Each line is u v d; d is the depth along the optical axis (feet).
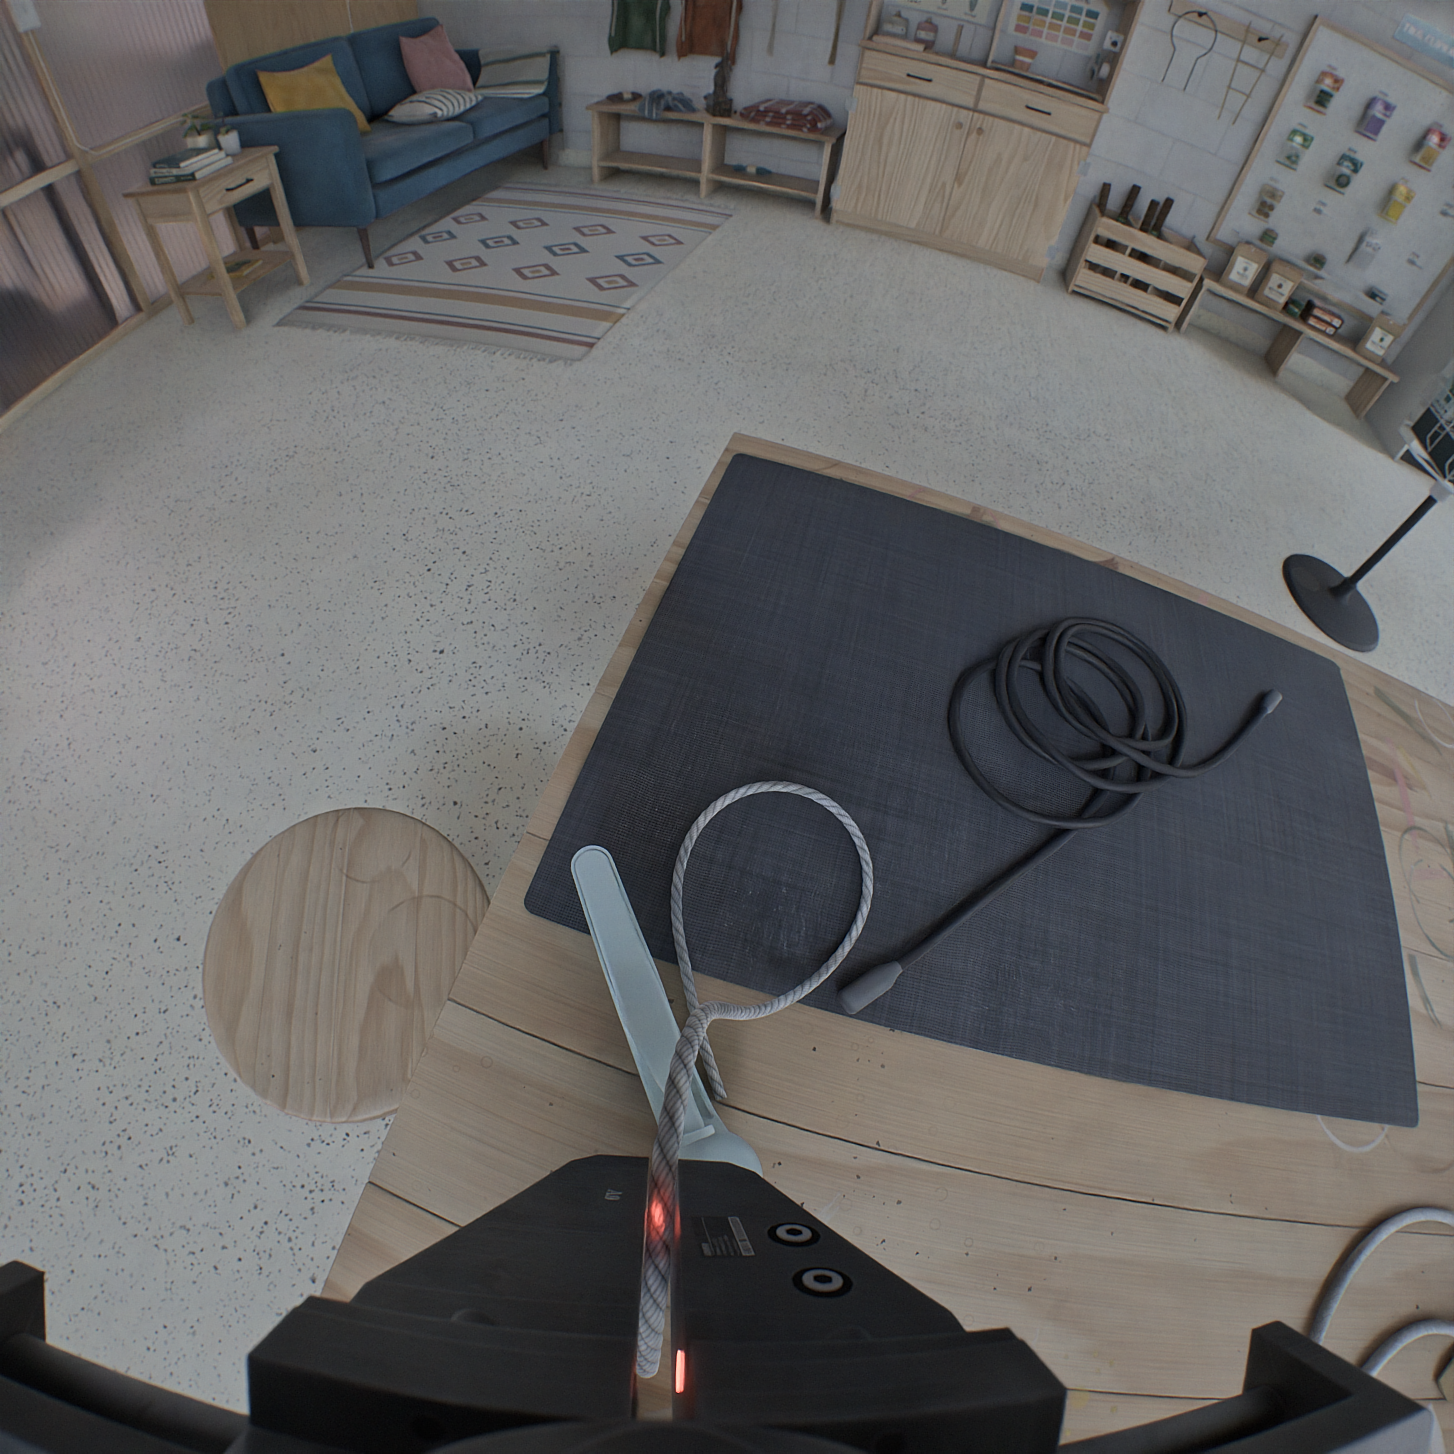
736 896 1.050
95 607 4.229
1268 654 1.466
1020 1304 0.744
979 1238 0.797
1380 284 7.175
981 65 6.831
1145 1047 0.949
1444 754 1.369
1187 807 1.202
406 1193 0.773
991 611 1.427
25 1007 2.712
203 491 4.979
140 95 9.619
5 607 4.155
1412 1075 0.910
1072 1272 0.767
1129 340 8.207
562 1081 0.884
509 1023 0.921
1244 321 8.738
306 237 8.214
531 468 5.301
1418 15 4.426
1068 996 0.992
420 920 1.927
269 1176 2.551
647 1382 0.673
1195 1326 0.711
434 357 6.215
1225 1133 0.875
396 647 4.252
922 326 7.398
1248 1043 0.952
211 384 5.906
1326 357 8.512
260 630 4.237
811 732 1.222
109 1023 2.777
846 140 8.039
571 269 7.496
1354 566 5.993
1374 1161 0.833
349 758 3.797
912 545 1.514
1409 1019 0.971
